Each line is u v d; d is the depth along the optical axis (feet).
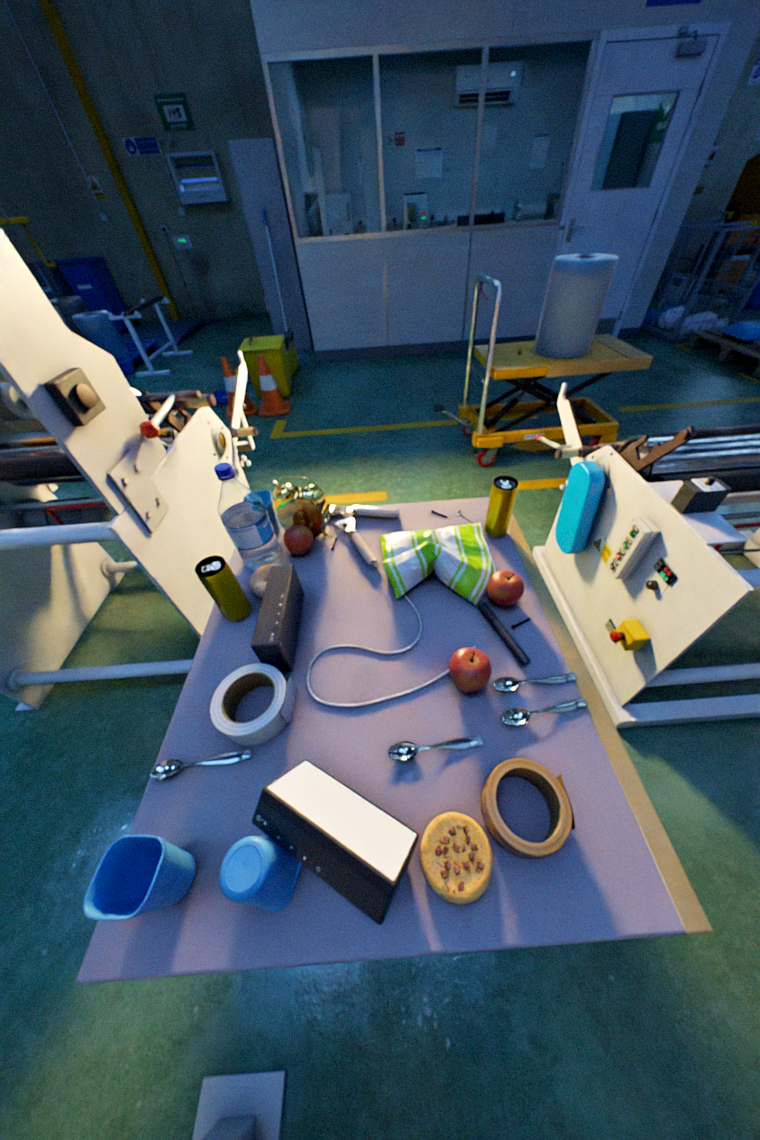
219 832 1.468
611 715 4.003
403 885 1.327
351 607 2.246
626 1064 2.478
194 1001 2.773
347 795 1.428
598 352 6.885
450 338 13.464
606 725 1.680
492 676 1.880
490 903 1.282
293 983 2.812
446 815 1.432
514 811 1.468
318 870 1.189
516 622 2.107
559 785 1.390
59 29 12.975
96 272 17.266
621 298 12.857
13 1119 2.447
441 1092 2.437
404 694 1.832
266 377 9.918
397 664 1.956
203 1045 2.625
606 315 13.218
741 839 3.284
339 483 7.771
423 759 1.620
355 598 2.296
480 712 1.754
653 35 8.858
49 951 3.003
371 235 11.237
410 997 2.733
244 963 1.210
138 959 1.229
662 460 3.621
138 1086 2.515
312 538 2.556
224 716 1.644
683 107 9.729
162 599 5.686
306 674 1.942
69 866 3.392
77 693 4.629
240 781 1.595
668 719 3.866
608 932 1.218
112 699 4.547
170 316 20.006
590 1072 2.463
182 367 14.179
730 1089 2.390
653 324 14.394
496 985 2.753
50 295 17.585
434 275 12.059
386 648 2.029
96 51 13.759
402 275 12.009
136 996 2.806
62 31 13.095
